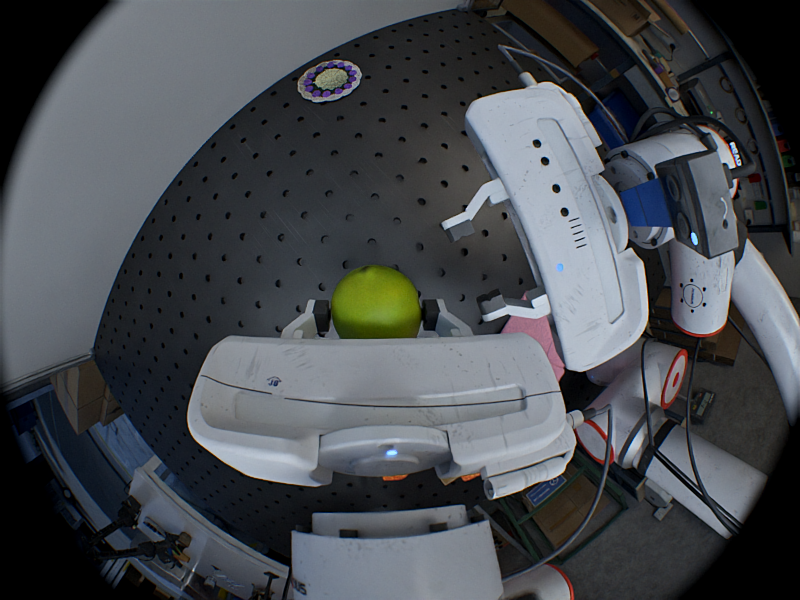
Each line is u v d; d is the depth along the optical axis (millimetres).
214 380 97
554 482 990
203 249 348
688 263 113
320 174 363
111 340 323
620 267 122
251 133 340
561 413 100
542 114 113
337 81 344
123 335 327
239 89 283
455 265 397
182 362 355
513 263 408
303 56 312
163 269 337
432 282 395
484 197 144
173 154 277
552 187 124
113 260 283
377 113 363
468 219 151
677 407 865
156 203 322
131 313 329
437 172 383
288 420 94
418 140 375
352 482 409
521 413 102
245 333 368
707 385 704
